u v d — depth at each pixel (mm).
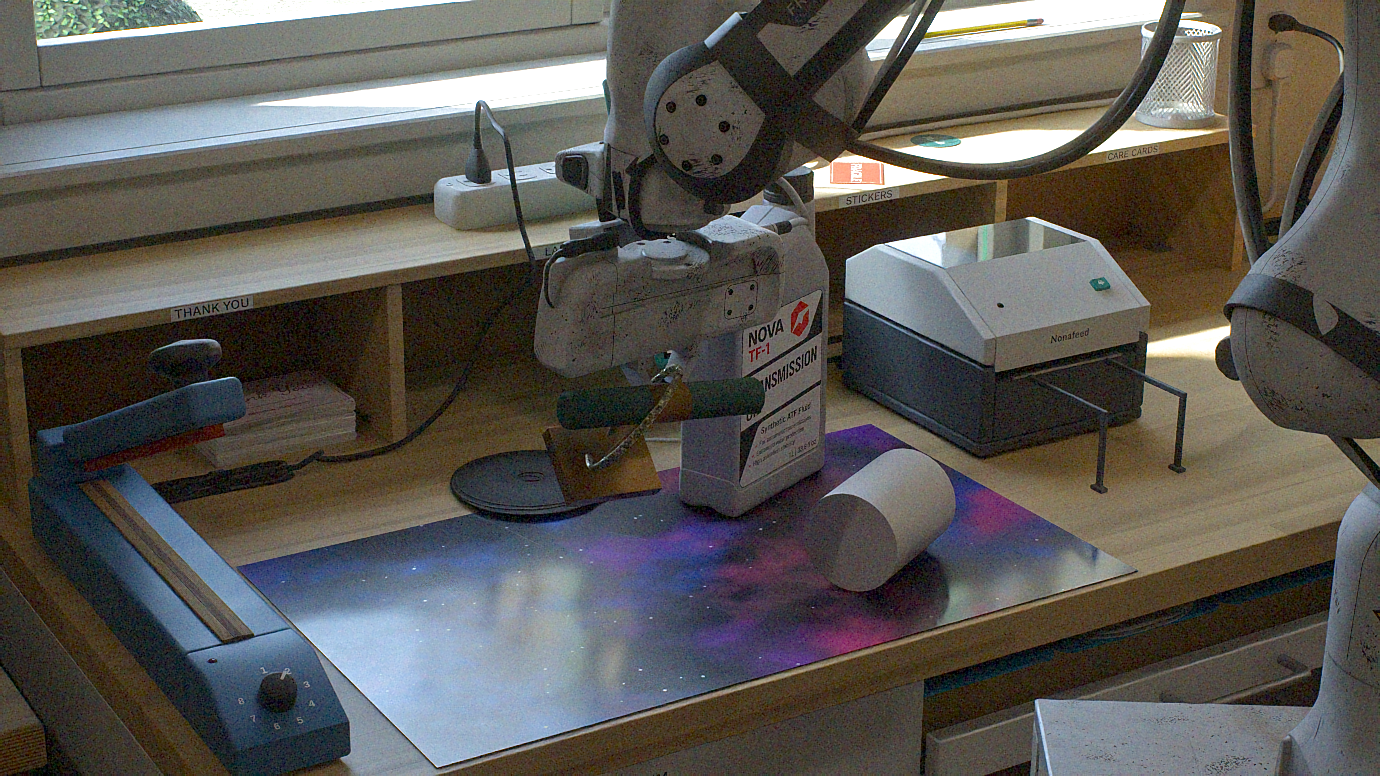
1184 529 1910
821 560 1800
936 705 1881
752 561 1843
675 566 1834
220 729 1522
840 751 1734
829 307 2423
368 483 1986
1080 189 2608
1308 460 2048
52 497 1808
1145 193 2640
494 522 1909
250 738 1514
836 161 2344
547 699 1631
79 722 1775
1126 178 2639
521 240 2091
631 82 1549
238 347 2137
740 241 1640
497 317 2269
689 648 1704
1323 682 1321
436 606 1765
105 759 1728
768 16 1411
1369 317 1177
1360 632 1275
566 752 1586
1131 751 1492
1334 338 1176
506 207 2131
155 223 2083
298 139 2114
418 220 2145
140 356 2090
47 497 1810
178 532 1750
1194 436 2098
